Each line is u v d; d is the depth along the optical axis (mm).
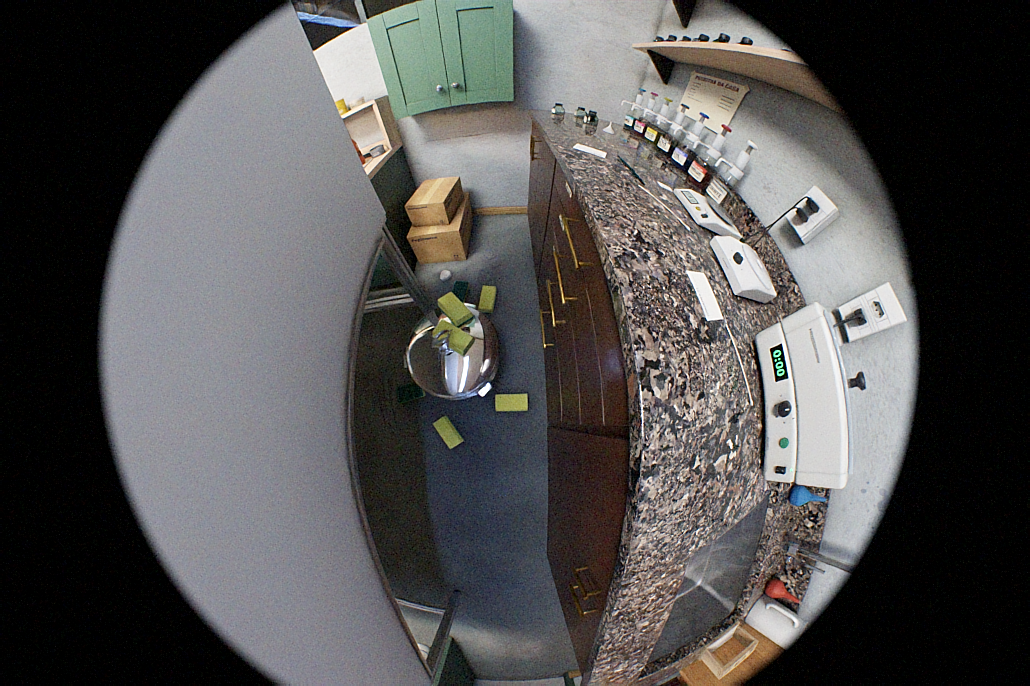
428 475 977
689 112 234
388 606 196
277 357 204
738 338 215
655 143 462
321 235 287
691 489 157
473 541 849
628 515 172
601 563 224
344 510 271
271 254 166
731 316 228
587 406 440
